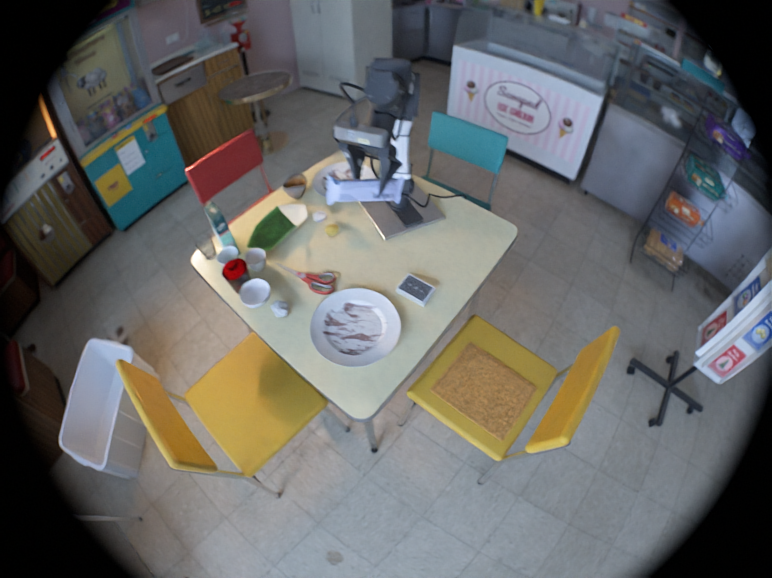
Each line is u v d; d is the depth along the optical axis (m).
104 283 1.903
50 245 1.668
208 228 2.188
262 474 1.283
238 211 2.281
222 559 1.008
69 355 1.543
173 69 1.977
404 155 0.952
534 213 2.259
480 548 1.086
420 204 1.110
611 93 2.996
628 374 1.529
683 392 1.328
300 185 1.228
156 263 2.005
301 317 0.918
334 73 3.176
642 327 1.698
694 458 1.166
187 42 2.232
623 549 0.964
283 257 1.045
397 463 1.338
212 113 2.493
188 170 1.231
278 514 1.177
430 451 1.368
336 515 1.191
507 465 1.311
